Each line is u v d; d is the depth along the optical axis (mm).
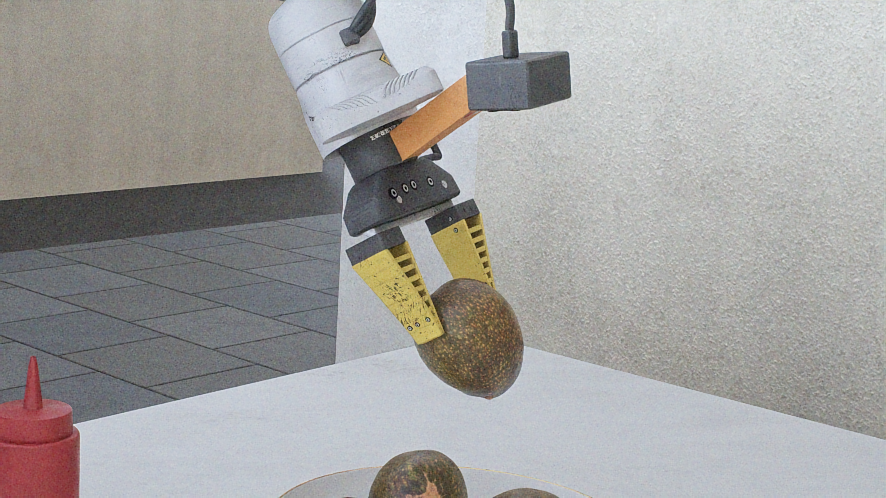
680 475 1428
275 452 1424
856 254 2071
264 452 1422
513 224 2462
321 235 6410
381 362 1757
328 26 1064
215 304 5084
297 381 1660
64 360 4315
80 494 1289
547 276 2427
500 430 1531
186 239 6152
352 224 1048
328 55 1062
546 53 1033
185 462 1383
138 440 1435
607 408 1629
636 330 2324
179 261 5726
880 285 2053
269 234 6363
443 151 2546
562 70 1033
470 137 2504
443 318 1056
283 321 4914
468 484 1224
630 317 2328
